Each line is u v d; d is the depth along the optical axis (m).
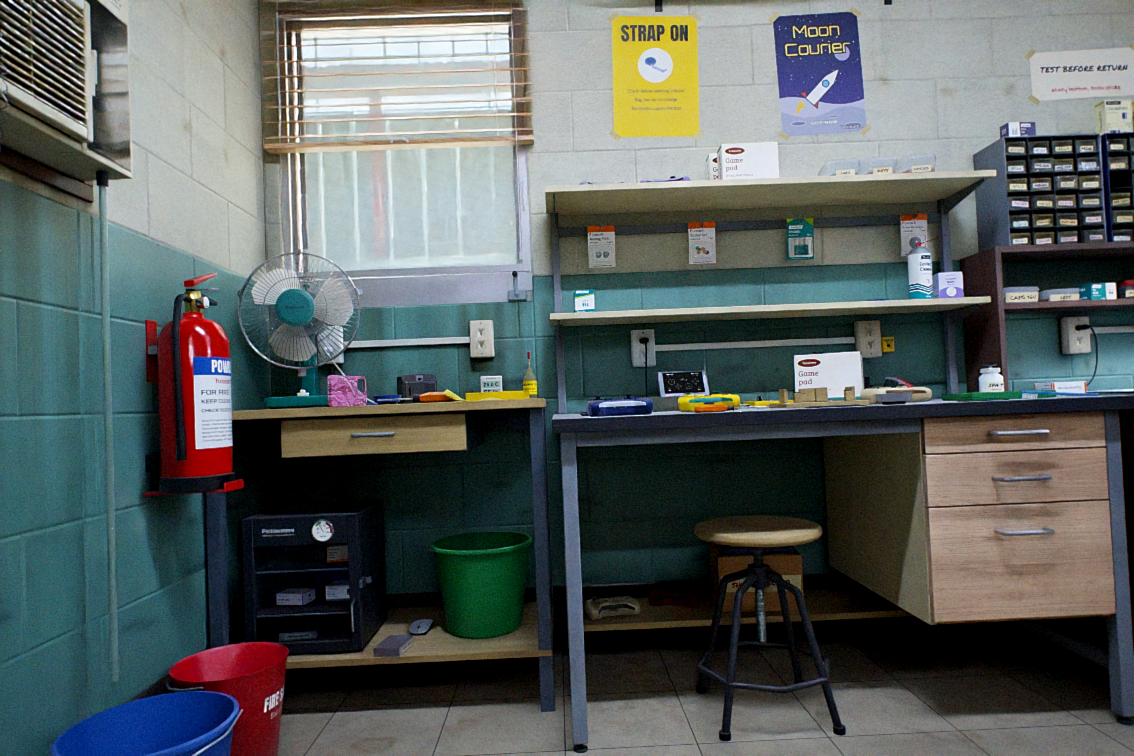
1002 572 1.606
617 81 2.309
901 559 1.741
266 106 2.288
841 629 2.278
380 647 1.809
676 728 1.684
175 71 1.760
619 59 2.311
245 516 2.048
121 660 1.451
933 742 1.567
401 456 2.266
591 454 2.277
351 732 1.733
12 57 1.055
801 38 2.323
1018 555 1.607
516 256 2.387
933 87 2.329
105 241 1.454
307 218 2.381
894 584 1.783
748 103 2.316
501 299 2.289
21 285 1.219
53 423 1.283
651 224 2.272
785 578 2.041
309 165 2.386
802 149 2.315
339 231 2.378
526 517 2.268
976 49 2.335
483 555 1.885
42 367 1.261
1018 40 2.338
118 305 1.489
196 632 1.750
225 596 1.814
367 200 2.295
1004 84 2.333
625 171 2.303
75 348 1.350
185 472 1.524
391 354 2.274
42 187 1.280
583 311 2.165
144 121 1.613
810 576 2.279
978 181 2.095
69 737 1.245
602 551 2.269
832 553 2.184
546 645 1.807
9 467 1.176
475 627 1.906
